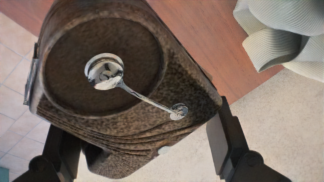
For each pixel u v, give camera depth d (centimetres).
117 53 9.0
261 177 11.0
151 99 10.3
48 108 9.1
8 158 171.3
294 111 40.9
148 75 10.3
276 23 24.4
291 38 27.4
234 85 41.6
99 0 7.8
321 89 39.5
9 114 137.3
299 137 38.4
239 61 37.1
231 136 12.0
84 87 9.4
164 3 25.7
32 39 107.4
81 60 8.6
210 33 31.0
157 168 51.0
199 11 27.9
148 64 9.9
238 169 10.7
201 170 45.7
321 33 20.3
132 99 10.8
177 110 11.6
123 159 13.3
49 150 10.6
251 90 44.8
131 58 9.4
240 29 32.1
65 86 9.0
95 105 10.2
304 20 21.6
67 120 9.9
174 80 10.7
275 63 29.9
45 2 21.1
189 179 46.1
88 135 11.0
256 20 30.2
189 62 10.5
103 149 12.5
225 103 13.8
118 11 7.7
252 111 45.5
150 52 9.5
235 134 12.1
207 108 13.0
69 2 8.2
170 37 9.4
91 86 9.5
